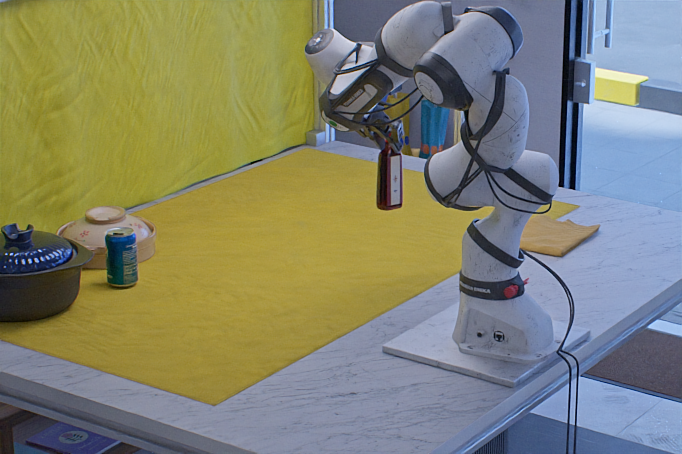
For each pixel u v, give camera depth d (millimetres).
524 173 3107
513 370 3117
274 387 3049
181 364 3131
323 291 3503
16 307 3264
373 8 6050
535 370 3138
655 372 5291
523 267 3679
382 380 3092
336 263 3663
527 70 5769
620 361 5364
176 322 3322
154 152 4005
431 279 3588
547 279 3613
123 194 3959
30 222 3710
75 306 3385
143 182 3997
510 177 3100
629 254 3779
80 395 2995
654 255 3778
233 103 4238
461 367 3126
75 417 3037
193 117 4124
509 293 3153
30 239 3332
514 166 3108
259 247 3745
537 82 5761
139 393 3009
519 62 5778
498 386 3082
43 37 3633
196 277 3558
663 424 4950
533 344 3165
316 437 2863
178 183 4108
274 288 3511
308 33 4451
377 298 3475
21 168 3656
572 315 3264
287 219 3932
